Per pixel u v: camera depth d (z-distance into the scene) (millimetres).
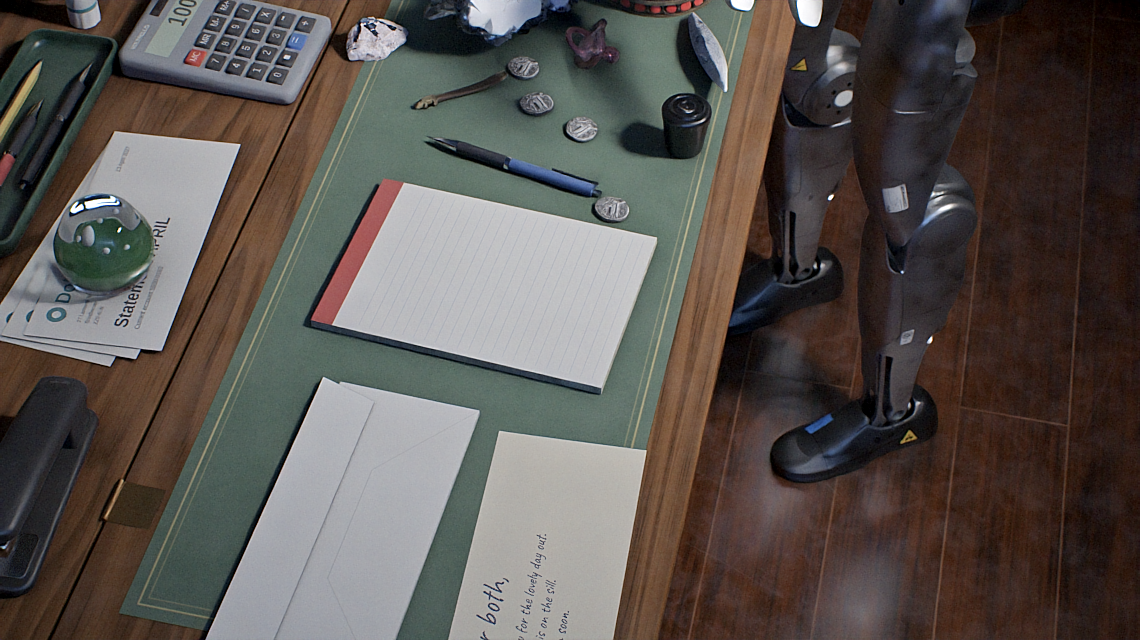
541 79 1524
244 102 1504
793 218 2253
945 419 2252
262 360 1328
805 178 2184
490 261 1382
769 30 1565
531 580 1208
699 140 1449
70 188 1440
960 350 2323
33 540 1216
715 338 1344
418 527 1230
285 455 1273
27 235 1408
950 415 2256
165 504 1247
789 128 2118
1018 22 2734
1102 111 2609
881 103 1792
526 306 1354
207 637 1173
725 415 2256
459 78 1524
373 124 1488
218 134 1480
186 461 1270
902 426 2193
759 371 2301
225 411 1298
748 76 1528
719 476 2196
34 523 1226
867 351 2105
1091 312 2365
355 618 1184
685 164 1460
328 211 1425
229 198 1434
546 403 1304
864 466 2203
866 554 2125
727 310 1362
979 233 2455
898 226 1923
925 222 1929
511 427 1290
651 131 1484
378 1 1587
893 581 2101
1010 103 2619
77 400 1249
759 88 1518
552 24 1568
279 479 1253
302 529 1227
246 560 1211
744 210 1428
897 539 2138
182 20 1542
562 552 1222
